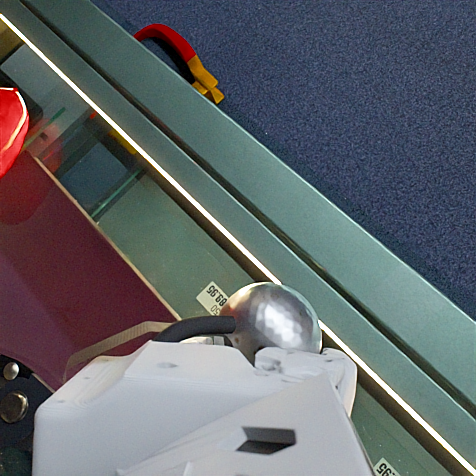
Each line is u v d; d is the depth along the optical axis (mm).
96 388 97
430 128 1222
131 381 88
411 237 1149
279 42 1400
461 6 1309
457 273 1102
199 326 120
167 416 87
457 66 1258
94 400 89
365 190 1209
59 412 89
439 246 1129
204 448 72
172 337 114
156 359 98
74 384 101
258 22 1438
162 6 1538
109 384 90
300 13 1415
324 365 101
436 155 1197
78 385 101
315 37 1379
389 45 1320
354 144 1253
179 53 1426
